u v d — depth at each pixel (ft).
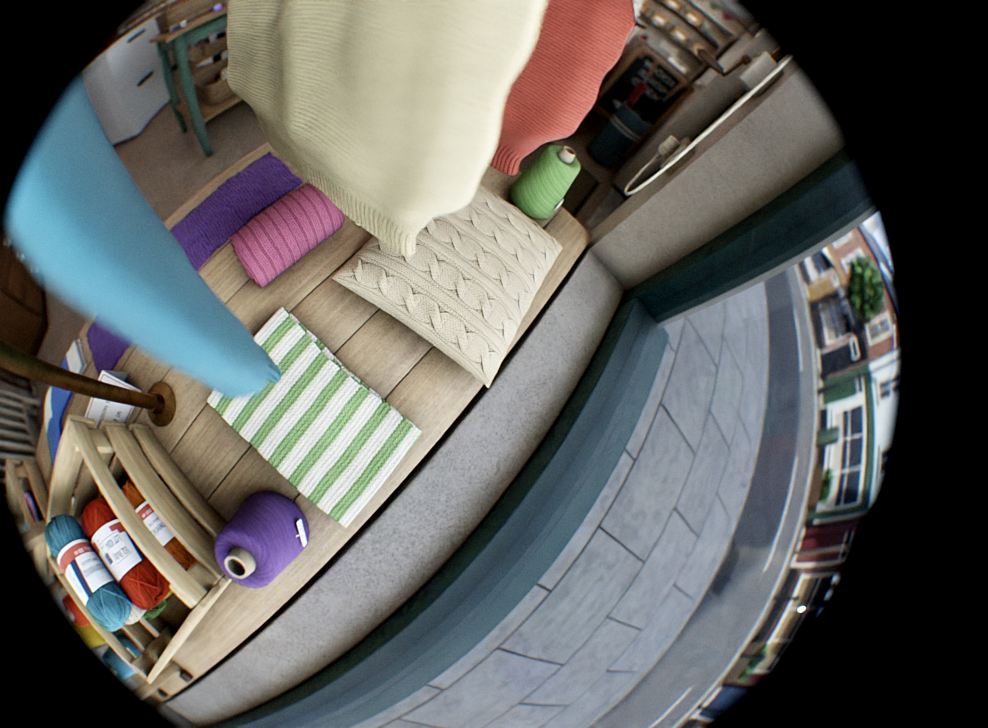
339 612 1.085
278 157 1.581
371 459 1.237
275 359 1.242
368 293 1.324
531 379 1.617
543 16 0.493
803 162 0.344
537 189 1.648
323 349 1.329
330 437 1.228
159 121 2.812
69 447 0.431
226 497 1.106
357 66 0.432
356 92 0.506
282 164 1.554
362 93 0.498
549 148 1.455
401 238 0.965
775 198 0.654
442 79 0.377
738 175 0.790
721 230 1.102
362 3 0.273
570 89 0.719
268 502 1.010
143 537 0.484
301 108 0.639
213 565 0.705
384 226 0.970
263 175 1.509
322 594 1.096
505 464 1.476
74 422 0.452
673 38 3.359
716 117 2.075
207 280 1.312
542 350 1.675
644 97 3.817
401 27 0.305
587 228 4.098
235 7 0.292
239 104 3.289
